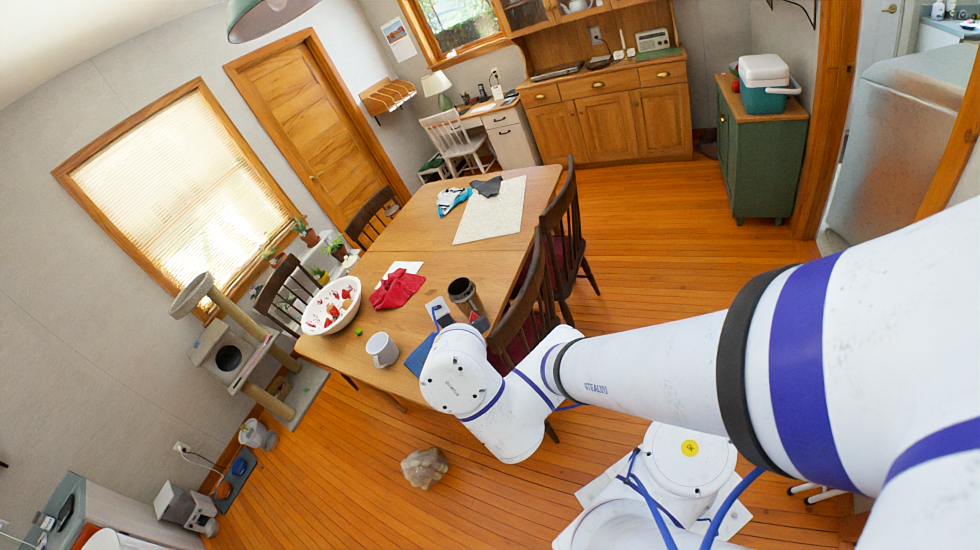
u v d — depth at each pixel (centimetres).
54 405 105.3
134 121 140.9
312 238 236.3
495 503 122.0
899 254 6.8
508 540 108.7
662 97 205.7
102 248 133.0
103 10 91.5
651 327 26.1
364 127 298.5
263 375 221.8
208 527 151.1
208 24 168.6
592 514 38.3
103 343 132.2
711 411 15.6
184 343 174.3
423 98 340.7
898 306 6.2
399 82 318.3
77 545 81.1
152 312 157.9
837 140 102.5
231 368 176.0
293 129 246.7
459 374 45.3
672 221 197.0
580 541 36.0
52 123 103.3
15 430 85.7
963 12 77.4
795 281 11.4
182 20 153.4
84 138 119.2
